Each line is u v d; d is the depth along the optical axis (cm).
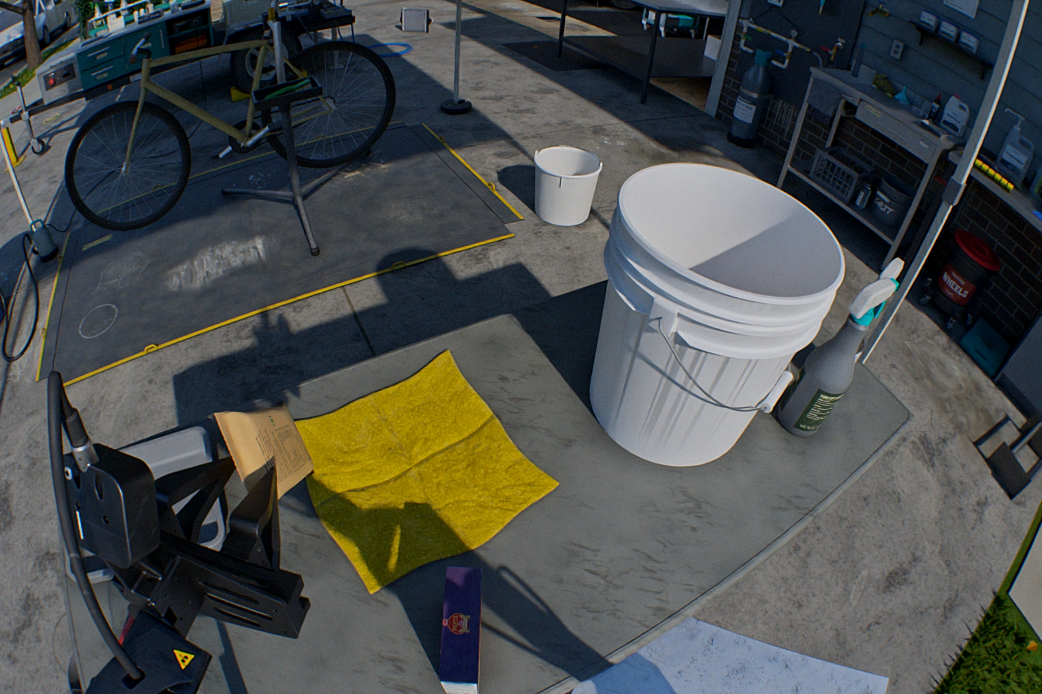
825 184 278.0
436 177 281.3
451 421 83.1
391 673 55.7
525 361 93.5
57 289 201.4
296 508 70.2
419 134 319.1
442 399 85.9
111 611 52.7
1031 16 145.8
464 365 91.8
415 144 309.2
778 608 133.0
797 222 71.8
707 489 77.8
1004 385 203.2
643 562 69.1
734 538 72.0
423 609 62.3
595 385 84.2
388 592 63.4
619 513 74.4
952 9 188.0
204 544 59.6
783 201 72.6
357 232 241.9
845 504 158.2
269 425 38.3
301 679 53.1
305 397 84.1
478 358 93.2
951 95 215.5
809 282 70.9
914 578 136.5
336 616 60.0
